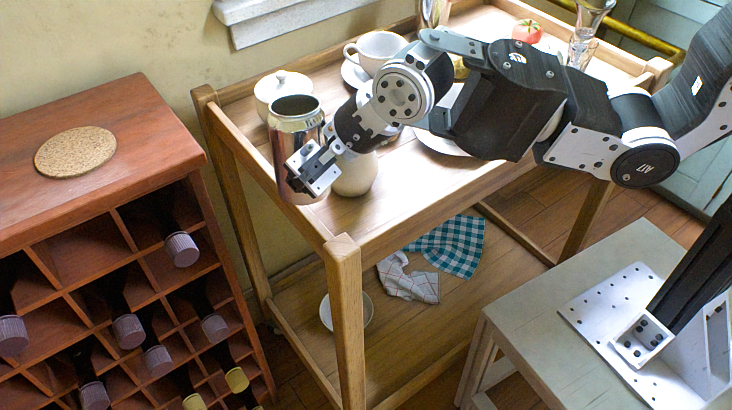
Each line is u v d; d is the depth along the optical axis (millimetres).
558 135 445
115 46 774
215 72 904
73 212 602
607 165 455
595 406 814
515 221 1705
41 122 712
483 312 939
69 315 772
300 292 1303
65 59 743
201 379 1024
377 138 479
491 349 1023
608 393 828
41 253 660
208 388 1118
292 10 906
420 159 765
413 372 1153
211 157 928
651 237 1049
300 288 1311
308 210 659
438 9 913
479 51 414
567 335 900
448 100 798
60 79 755
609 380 843
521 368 898
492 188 745
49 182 629
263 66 957
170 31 811
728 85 392
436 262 1360
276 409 1287
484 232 1431
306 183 489
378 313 1258
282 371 1356
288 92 759
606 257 1015
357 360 799
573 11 1043
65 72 754
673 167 448
